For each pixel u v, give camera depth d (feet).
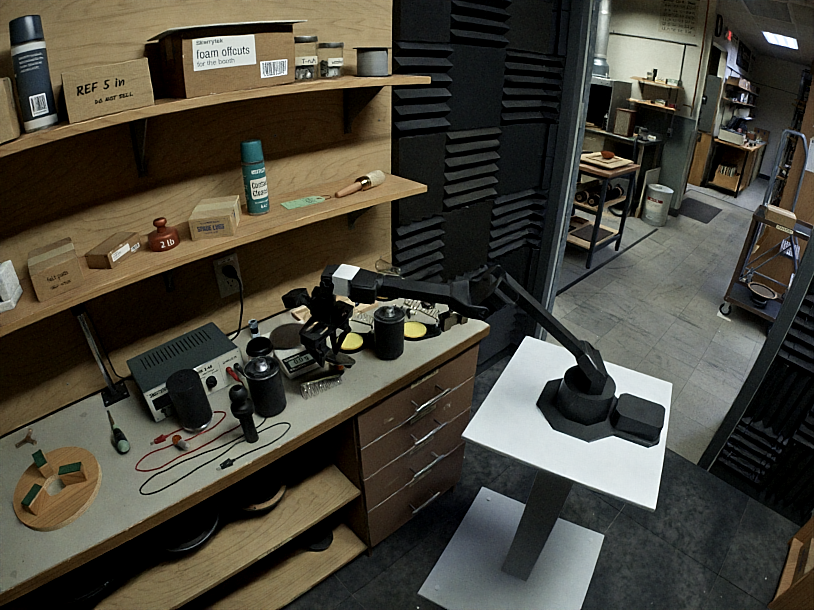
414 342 3.933
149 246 2.810
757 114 24.833
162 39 2.320
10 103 1.630
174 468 2.647
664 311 9.787
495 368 7.937
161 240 2.683
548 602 4.330
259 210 3.246
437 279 5.670
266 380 2.898
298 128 3.558
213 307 3.728
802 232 7.912
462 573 4.680
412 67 3.957
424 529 5.228
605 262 11.898
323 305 2.855
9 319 1.999
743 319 9.595
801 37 13.366
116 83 1.974
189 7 2.463
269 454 2.848
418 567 4.781
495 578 4.618
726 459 5.489
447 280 5.770
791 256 9.152
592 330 9.043
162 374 2.978
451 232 5.539
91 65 2.205
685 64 13.144
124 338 3.217
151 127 2.707
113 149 2.580
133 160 2.720
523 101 5.416
